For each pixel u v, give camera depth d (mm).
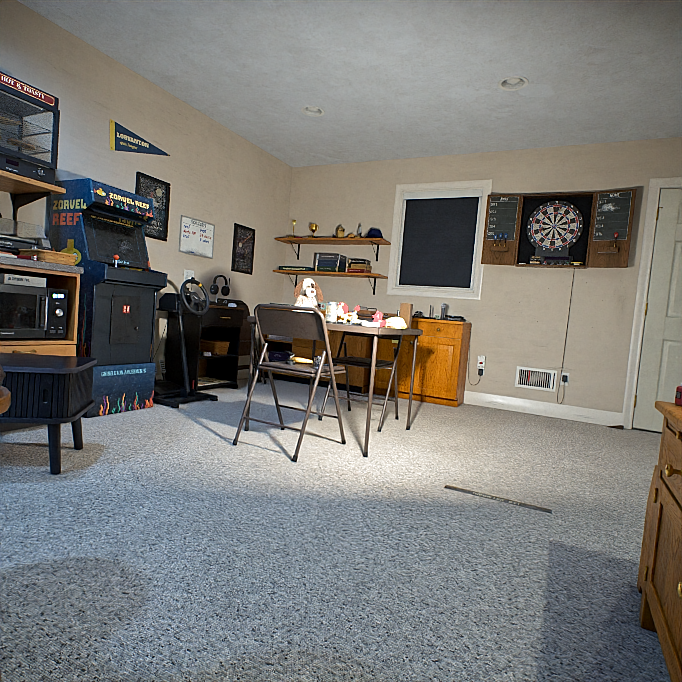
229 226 4594
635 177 3949
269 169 5079
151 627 1074
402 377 4479
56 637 1018
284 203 5397
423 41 2812
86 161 3222
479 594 1319
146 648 1008
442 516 1835
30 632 1027
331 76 3314
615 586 1423
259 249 5061
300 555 1449
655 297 3899
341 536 1597
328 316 2634
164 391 3559
